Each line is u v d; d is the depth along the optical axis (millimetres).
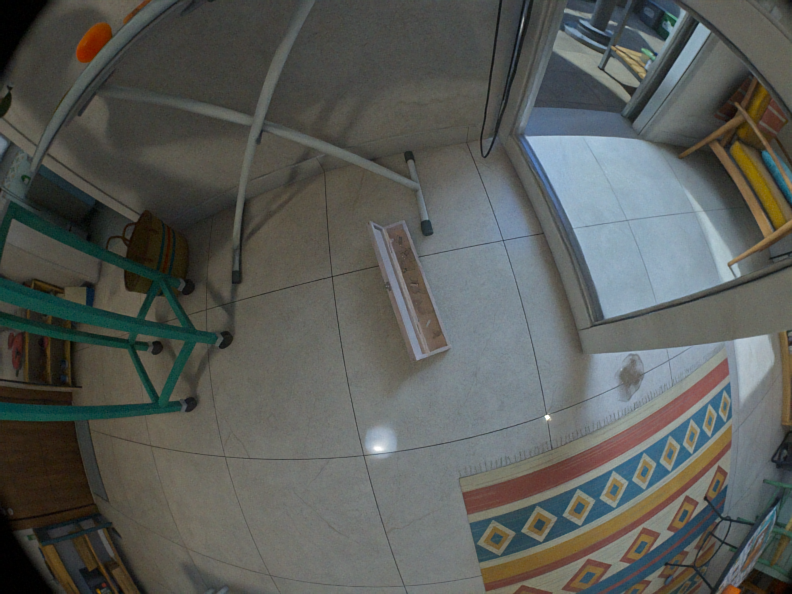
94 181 460
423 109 798
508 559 613
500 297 839
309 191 972
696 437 641
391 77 646
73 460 571
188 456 738
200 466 729
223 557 612
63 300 215
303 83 586
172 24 228
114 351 864
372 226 799
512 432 738
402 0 403
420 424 761
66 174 324
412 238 899
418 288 854
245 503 695
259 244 931
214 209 964
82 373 840
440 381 789
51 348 686
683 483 595
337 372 809
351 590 597
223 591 509
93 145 348
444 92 736
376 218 925
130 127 408
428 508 690
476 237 890
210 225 977
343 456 744
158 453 735
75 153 306
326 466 736
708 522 484
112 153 433
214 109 384
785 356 588
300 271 894
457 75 671
